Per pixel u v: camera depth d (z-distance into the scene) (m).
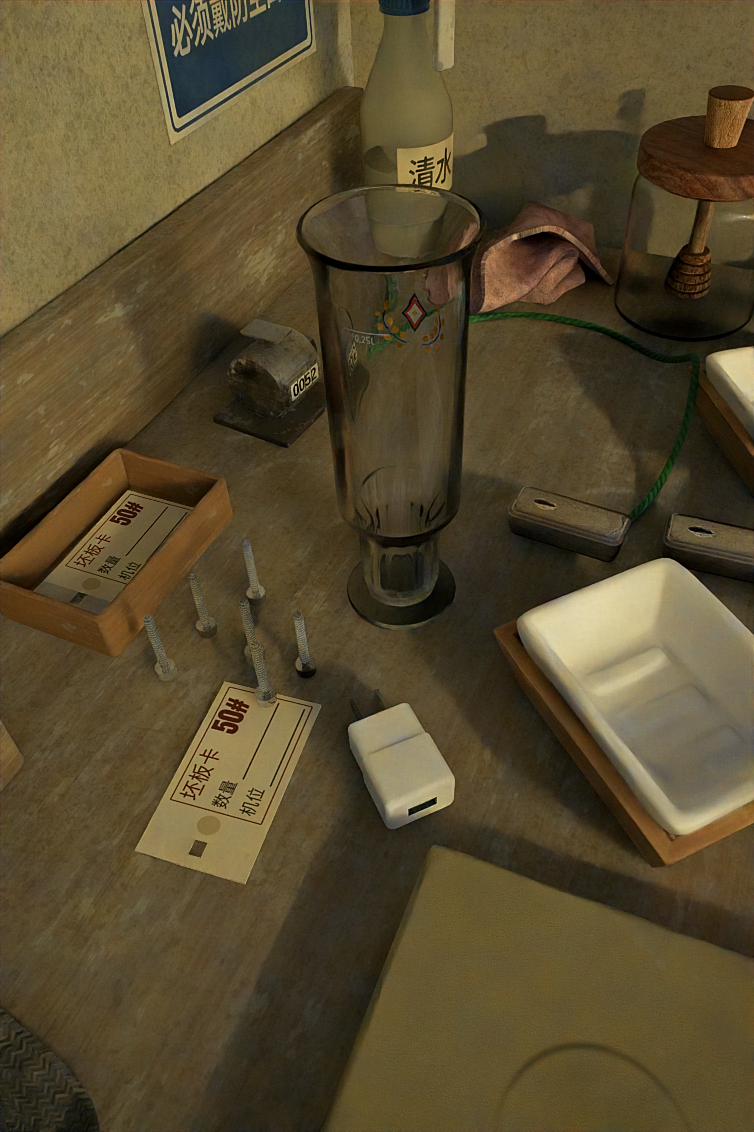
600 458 0.531
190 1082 0.303
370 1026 0.293
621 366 0.599
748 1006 0.293
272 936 0.336
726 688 0.375
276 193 0.637
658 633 0.403
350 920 0.340
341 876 0.352
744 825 0.322
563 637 0.388
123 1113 0.297
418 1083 0.281
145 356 0.548
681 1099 0.275
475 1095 0.278
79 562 0.469
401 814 0.357
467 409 0.570
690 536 0.453
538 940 0.310
